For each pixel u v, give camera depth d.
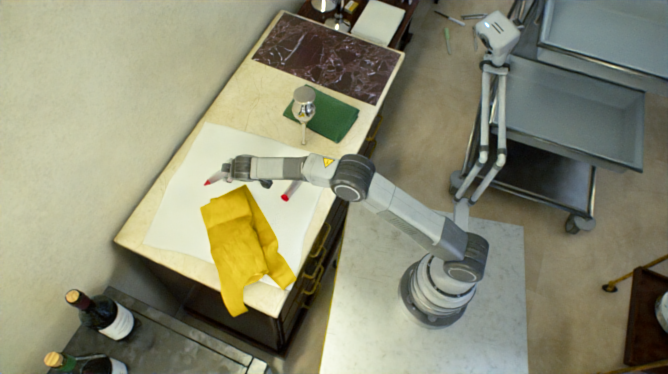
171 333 1.185
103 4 0.902
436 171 2.452
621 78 1.552
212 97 1.486
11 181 0.858
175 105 1.294
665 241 2.326
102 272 1.273
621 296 2.174
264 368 1.157
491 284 1.434
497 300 1.410
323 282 2.128
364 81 1.548
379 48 1.624
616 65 1.493
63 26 0.833
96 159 1.063
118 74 1.021
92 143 1.029
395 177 2.420
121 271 1.369
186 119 1.383
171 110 1.284
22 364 1.099
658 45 1.676
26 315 1.044
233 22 1.424
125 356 1.153
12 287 0.968
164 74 1.186
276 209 1.304
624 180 2.489
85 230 1.128
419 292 1.244
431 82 2.750
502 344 1.348
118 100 1.055
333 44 1.622
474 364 1.317
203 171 1.350
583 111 2.085
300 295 1.663
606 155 1.871
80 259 1.154
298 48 1.603
